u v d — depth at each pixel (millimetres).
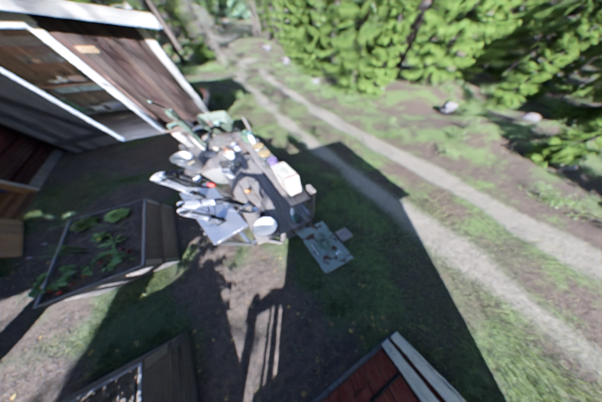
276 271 1584
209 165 1957
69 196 2240
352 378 1072
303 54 6334
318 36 5546
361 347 1220
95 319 1322
